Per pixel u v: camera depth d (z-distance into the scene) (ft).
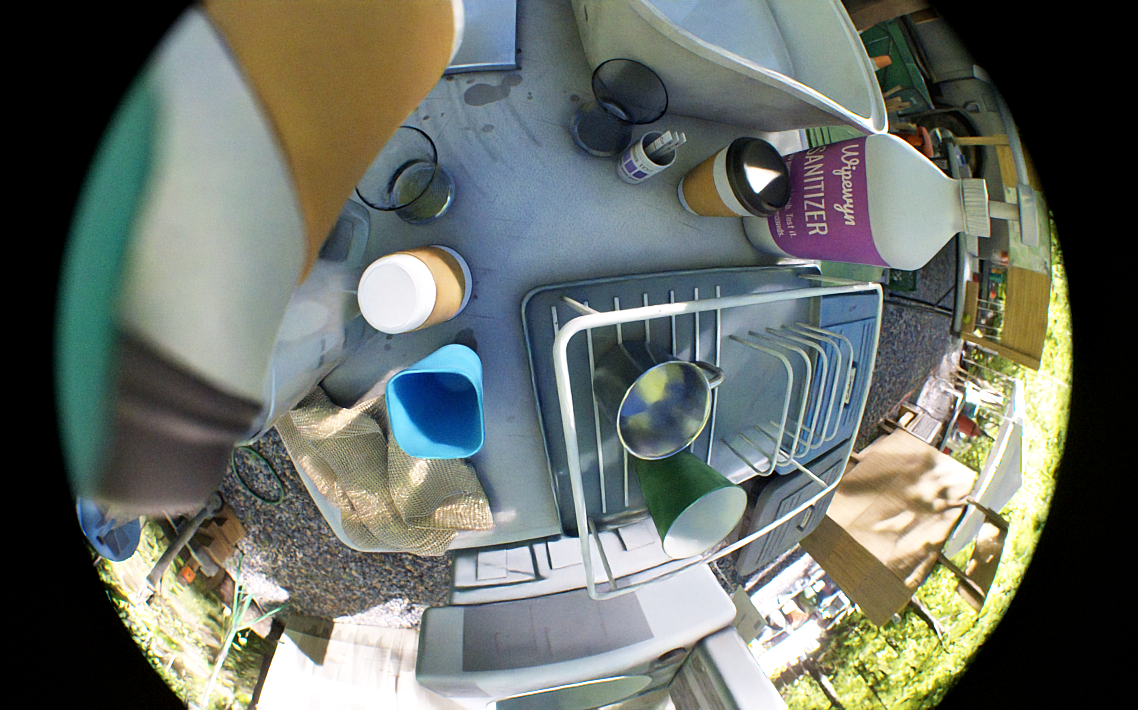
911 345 5.613
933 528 2.273
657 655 0.992
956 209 0.215
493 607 1.318
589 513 1.145
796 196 0.646
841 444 2.266
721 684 0.743
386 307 0.492
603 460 1.076
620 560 1.612
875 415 5.868
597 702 1.328
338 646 3.674
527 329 0.836
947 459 3.330
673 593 1.269
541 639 1.115
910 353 5.705
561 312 0.897
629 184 0.833
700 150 0.830
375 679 3.144
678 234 0.903
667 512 0.761
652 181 0.840
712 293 0.969
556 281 0.882
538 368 0.931
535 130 0.740
